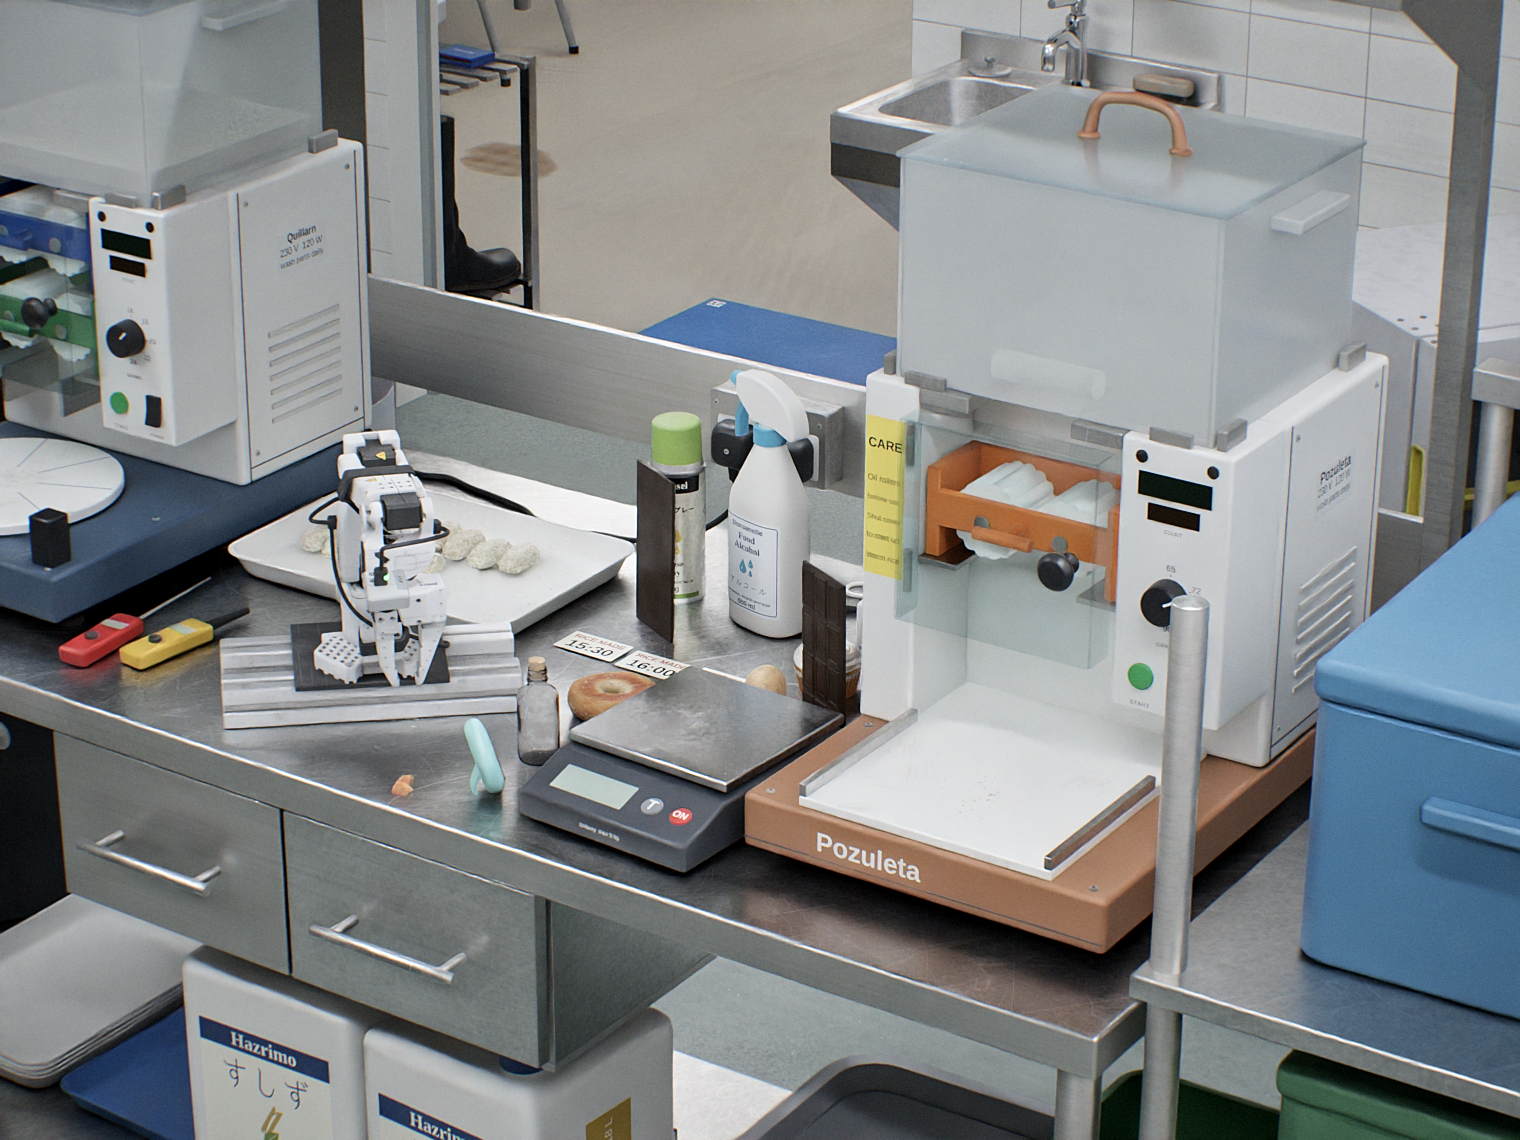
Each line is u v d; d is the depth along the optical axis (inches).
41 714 135.33
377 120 251.20
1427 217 207.76
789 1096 145.54
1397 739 107.72
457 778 128.37
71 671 136.57
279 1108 141.50
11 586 139.35
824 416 143.02
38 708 135.32
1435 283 180.97
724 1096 156.65
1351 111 208.28
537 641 139.55
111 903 137.17
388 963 126.81
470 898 125.75
